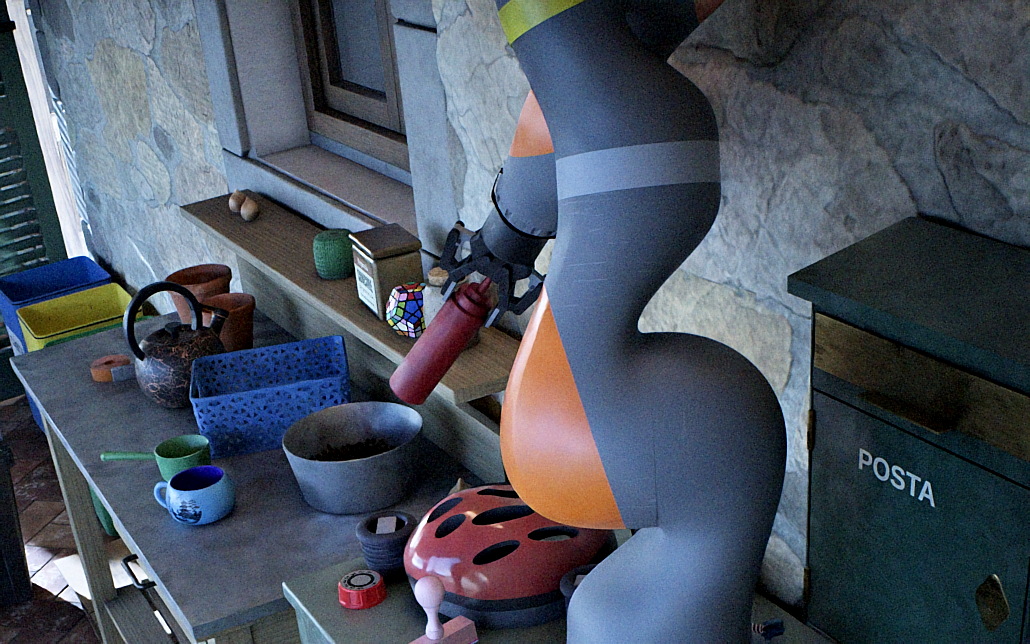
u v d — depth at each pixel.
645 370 1.204
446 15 2.031
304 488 2.230
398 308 2.155
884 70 1.273
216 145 3.282
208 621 2.003
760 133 1.463
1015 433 1.102
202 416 2.420
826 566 1.400
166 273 4.173
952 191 1.248
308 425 2.308
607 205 1.180
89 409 2.754
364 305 2.343
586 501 1.241
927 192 1.286
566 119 1.187
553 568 1.711
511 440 1.259
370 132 2.823
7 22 4.786
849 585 1.375
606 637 1.327
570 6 1.148
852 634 1.396
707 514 1.234
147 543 2.234
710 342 1.232
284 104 3.102
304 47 3.004
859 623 1.379
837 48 1.321
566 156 1.202
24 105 4.928
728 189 1.537
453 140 2.130
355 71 3.125
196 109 3.329
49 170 6.274
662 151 1.160
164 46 3.414
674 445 1.194
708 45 1.500
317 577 1.915
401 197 2.678
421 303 2.149
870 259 1.250
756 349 1.595
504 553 1.887
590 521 1.262
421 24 2.142
